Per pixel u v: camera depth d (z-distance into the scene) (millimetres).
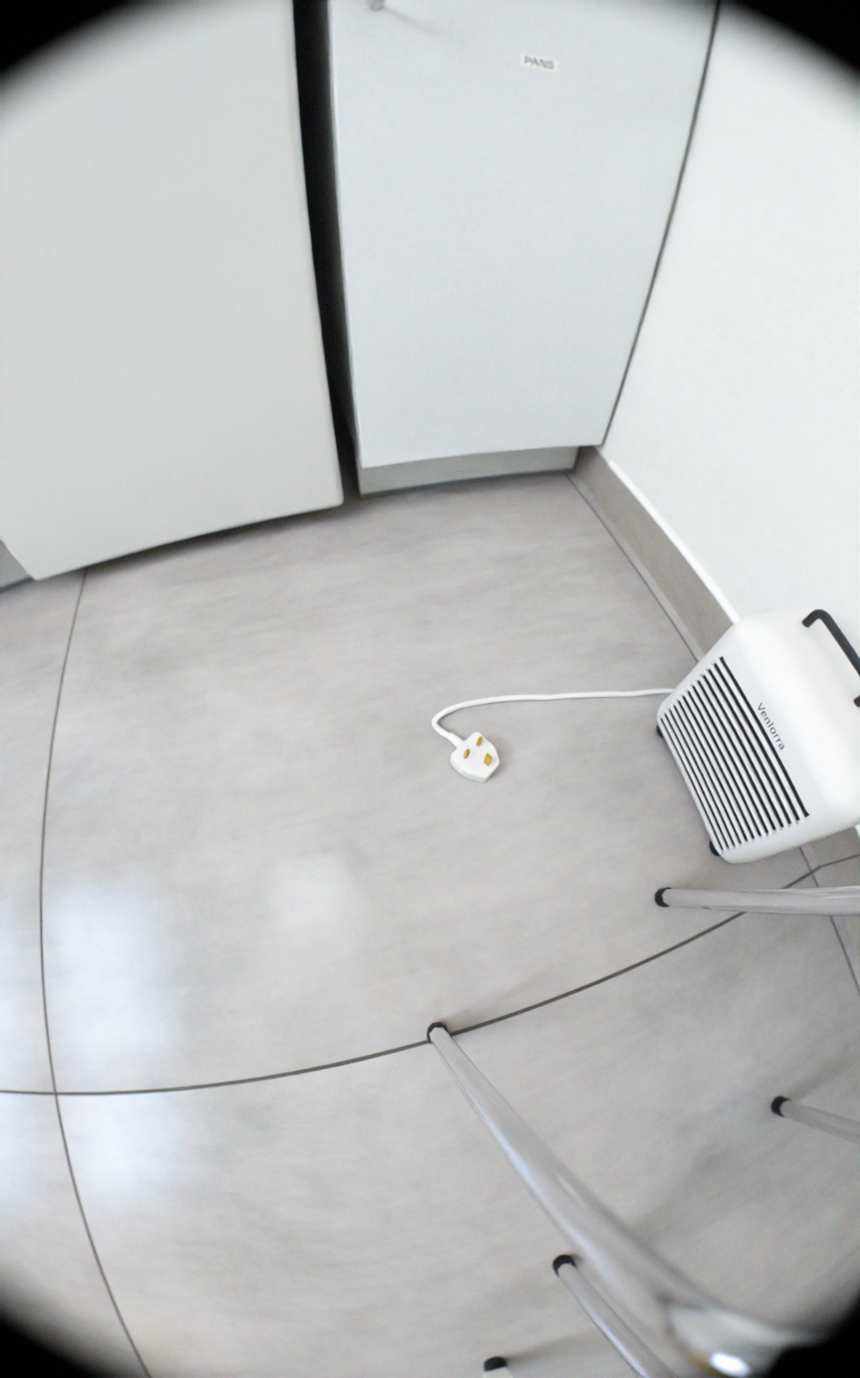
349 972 410
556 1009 395
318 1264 259
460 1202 300
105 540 601
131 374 425
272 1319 218
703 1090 346
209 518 636
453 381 564
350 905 443
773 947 416
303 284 405
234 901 439
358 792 505
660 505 636
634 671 598
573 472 836
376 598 650
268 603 642
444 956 421
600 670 597
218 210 310
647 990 402
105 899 428
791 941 418
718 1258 243
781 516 437
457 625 629
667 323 492
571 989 405
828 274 265
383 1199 300
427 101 261
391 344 499
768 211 282
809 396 350
